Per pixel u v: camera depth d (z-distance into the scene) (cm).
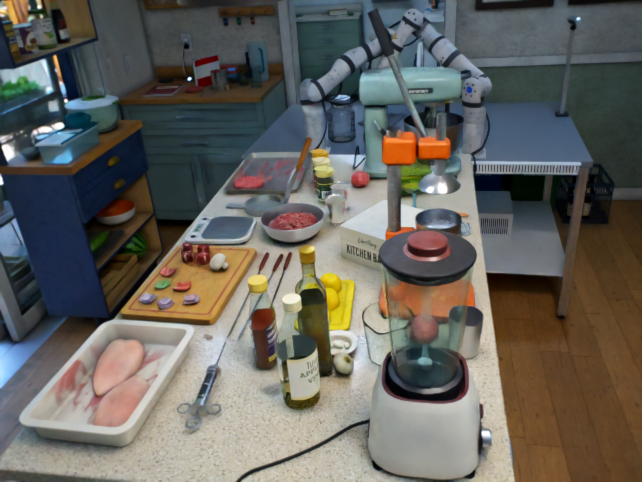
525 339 273.6
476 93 244.6
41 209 269.8
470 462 96.8
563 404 236.3
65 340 297.1
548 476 206.9
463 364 101.0
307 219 177.4
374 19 118.4
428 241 86.9
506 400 240.1
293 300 105.7
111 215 334.4
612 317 284.2
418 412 93.7
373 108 208.3
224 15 382.2
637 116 370.9
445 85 199.2
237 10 379.3
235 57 396.5
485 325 134.7
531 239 309.9
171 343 134.2
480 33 363.6
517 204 348.4
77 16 292.4
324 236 179.0
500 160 254.4
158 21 394.0
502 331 280.0
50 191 264.3
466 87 246.7
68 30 296.6
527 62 365.7
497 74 373.0
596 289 305.8
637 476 204.8
